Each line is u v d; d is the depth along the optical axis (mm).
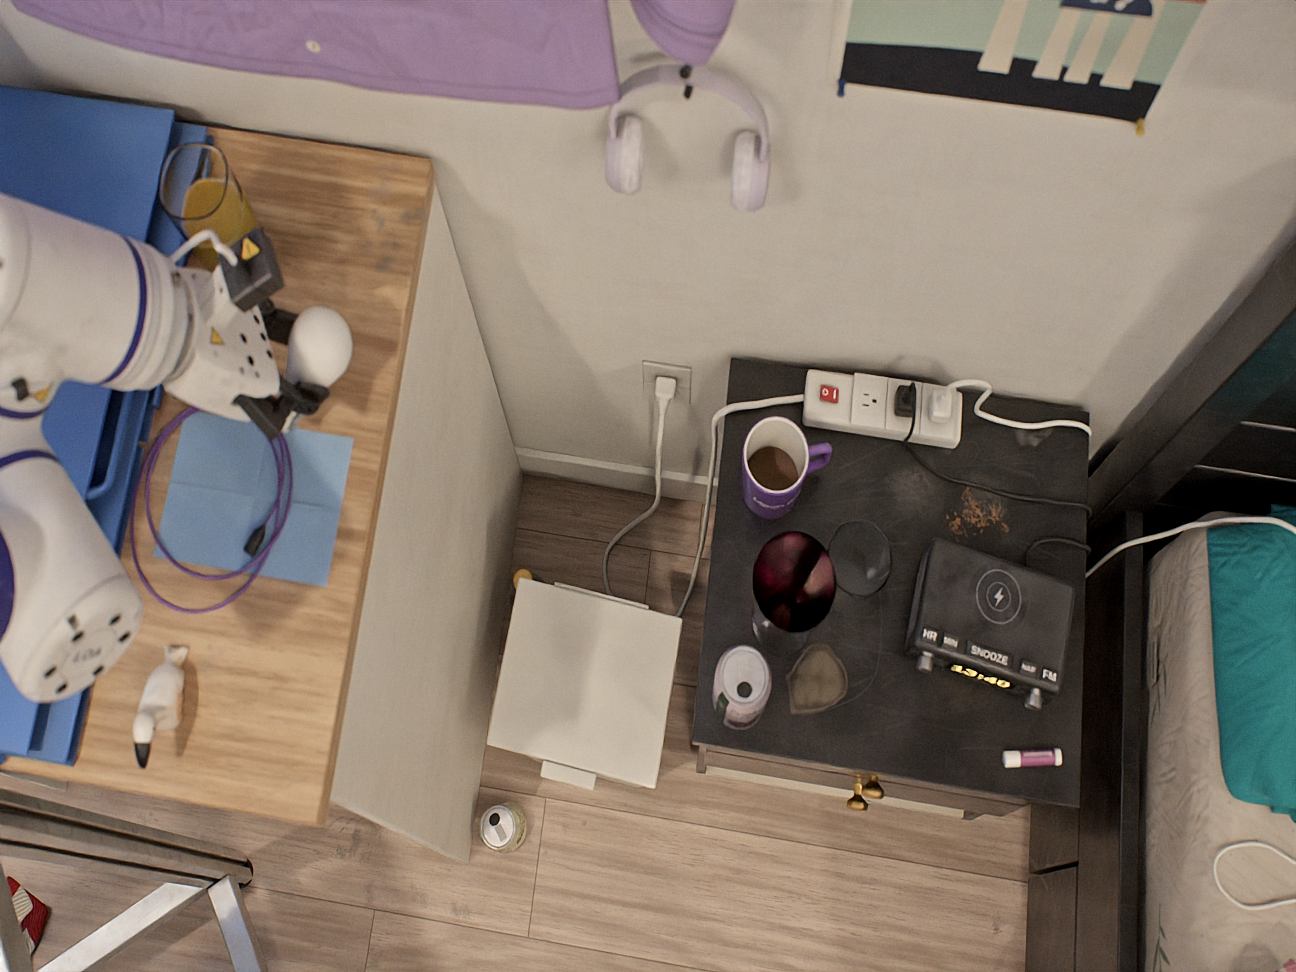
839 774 1637
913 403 1483
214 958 1985
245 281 1027
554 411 1928
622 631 1794
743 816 2022
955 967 1958
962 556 1476
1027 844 2002
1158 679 1602
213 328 1056
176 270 1004
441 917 1993
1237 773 1403
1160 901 1521
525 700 1772
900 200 1271
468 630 1806
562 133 1264
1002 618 1456
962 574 1470
